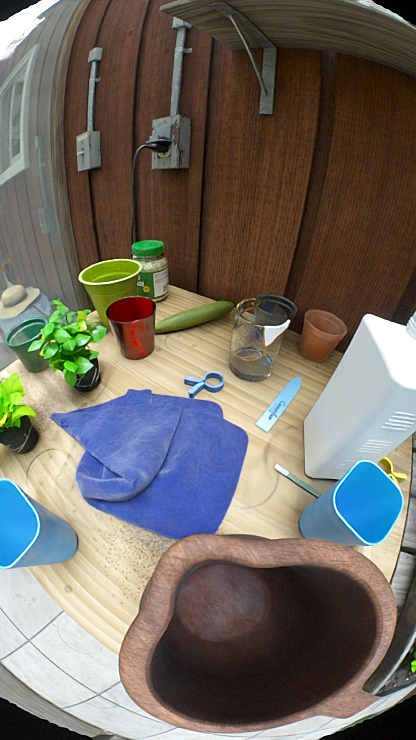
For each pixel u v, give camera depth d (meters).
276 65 0.173
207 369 0.373
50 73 0.277
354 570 0.052
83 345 0.272
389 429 0.155
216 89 0.261
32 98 0.385
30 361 0.317
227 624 0.122
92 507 0.206
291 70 0.171
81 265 0.840
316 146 0.265
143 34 0.160
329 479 0.243
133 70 0.259
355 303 0.385
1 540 0.110
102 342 0.408
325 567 0.057
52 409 0.293
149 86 0.288
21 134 0.516
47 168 0.612
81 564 0.158
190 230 0.498
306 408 0.324
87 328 0.298
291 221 0.370
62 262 0.920
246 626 0.119
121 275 0.440
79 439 0.247
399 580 0.129
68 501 0.206
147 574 0.163
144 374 0.357
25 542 0.140
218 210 0.433
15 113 0.507
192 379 0.339
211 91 0.268
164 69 0.245
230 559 0.059
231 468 0.252
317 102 0.201
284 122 0.256
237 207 0.408
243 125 0.292
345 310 0.405
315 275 0.404
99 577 0.152
